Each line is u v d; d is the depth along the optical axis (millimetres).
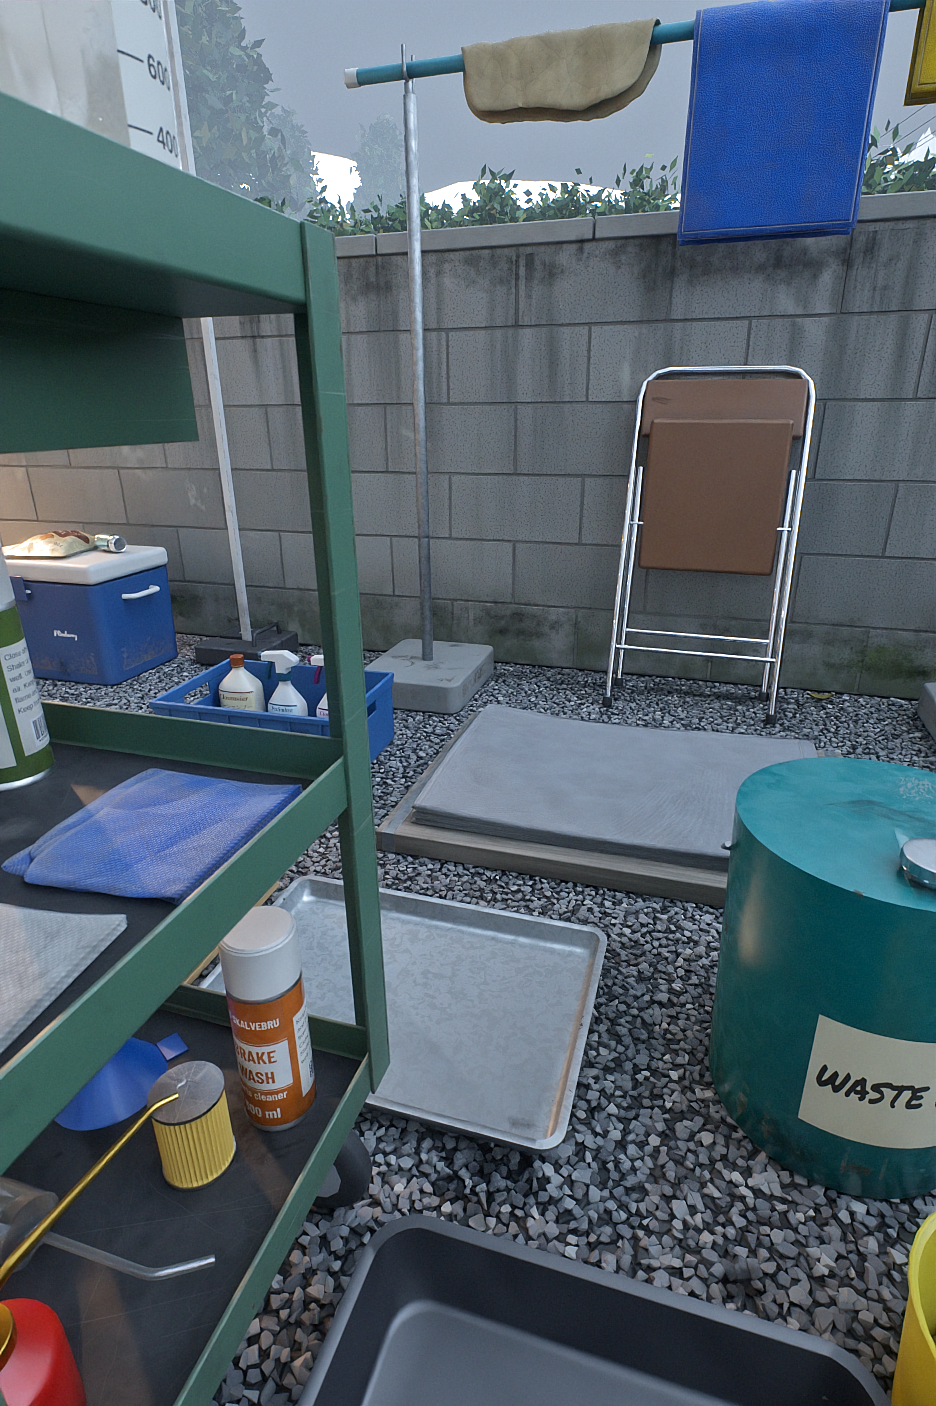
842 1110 729
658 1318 604
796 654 2108
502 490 2185
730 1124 851
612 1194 777
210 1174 621
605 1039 962
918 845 675
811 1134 759
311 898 1230
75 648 2182
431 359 2110
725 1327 587
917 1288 549
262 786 609
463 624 2377
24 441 404
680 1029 982
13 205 268
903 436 1844
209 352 2102
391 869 1320
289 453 2341
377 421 2221
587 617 2248
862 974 667
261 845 475
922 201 1666
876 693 2082
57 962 409
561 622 2278
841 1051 706
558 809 1372
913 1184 753
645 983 1061
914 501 1888
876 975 661
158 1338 519
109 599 2137
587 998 978
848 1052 702
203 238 365
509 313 2007
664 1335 606
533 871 1291
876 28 1360
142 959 377
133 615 2236
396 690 1994
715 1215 756
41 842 536
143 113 352
